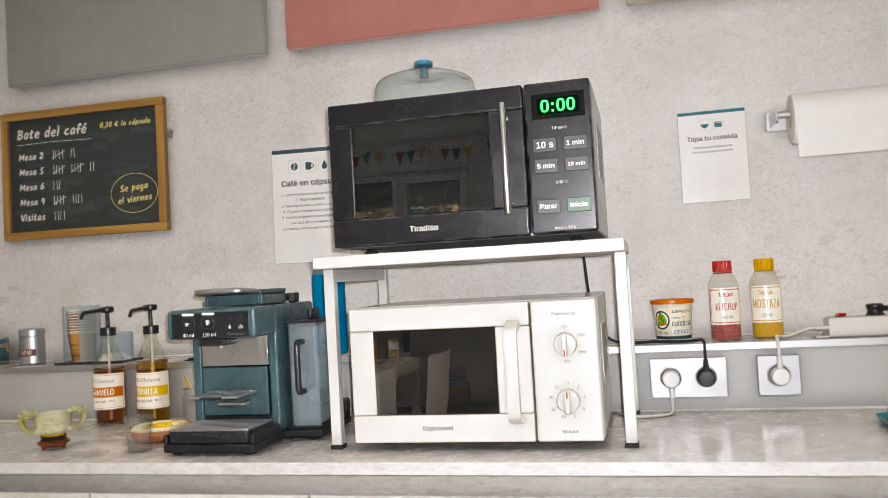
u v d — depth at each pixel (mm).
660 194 1875
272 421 1584
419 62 1595
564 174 1373
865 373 1607
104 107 2212
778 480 1284
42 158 2268
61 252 2259
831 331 1650
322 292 1907
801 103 1682
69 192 2244
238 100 2139
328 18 2045
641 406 1709
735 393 1665
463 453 1403
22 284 2287
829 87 1793
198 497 1471
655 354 1705
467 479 1405
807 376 1633
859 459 1206
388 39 2043
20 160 2285
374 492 1444
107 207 2214
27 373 2076
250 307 1524
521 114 1393
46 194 2262
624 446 1386
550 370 1388
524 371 1398
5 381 2092
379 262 1436
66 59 2228
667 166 1873
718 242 1842
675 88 1872
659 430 1504
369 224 1454
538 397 1392
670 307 1753
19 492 1564
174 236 2175
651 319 1873
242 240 2127
